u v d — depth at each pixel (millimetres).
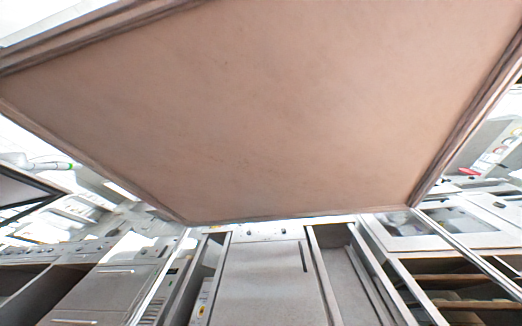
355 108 426
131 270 962
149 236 2024
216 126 477
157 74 375
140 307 601
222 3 286
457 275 643
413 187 679
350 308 980
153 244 1224
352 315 950
